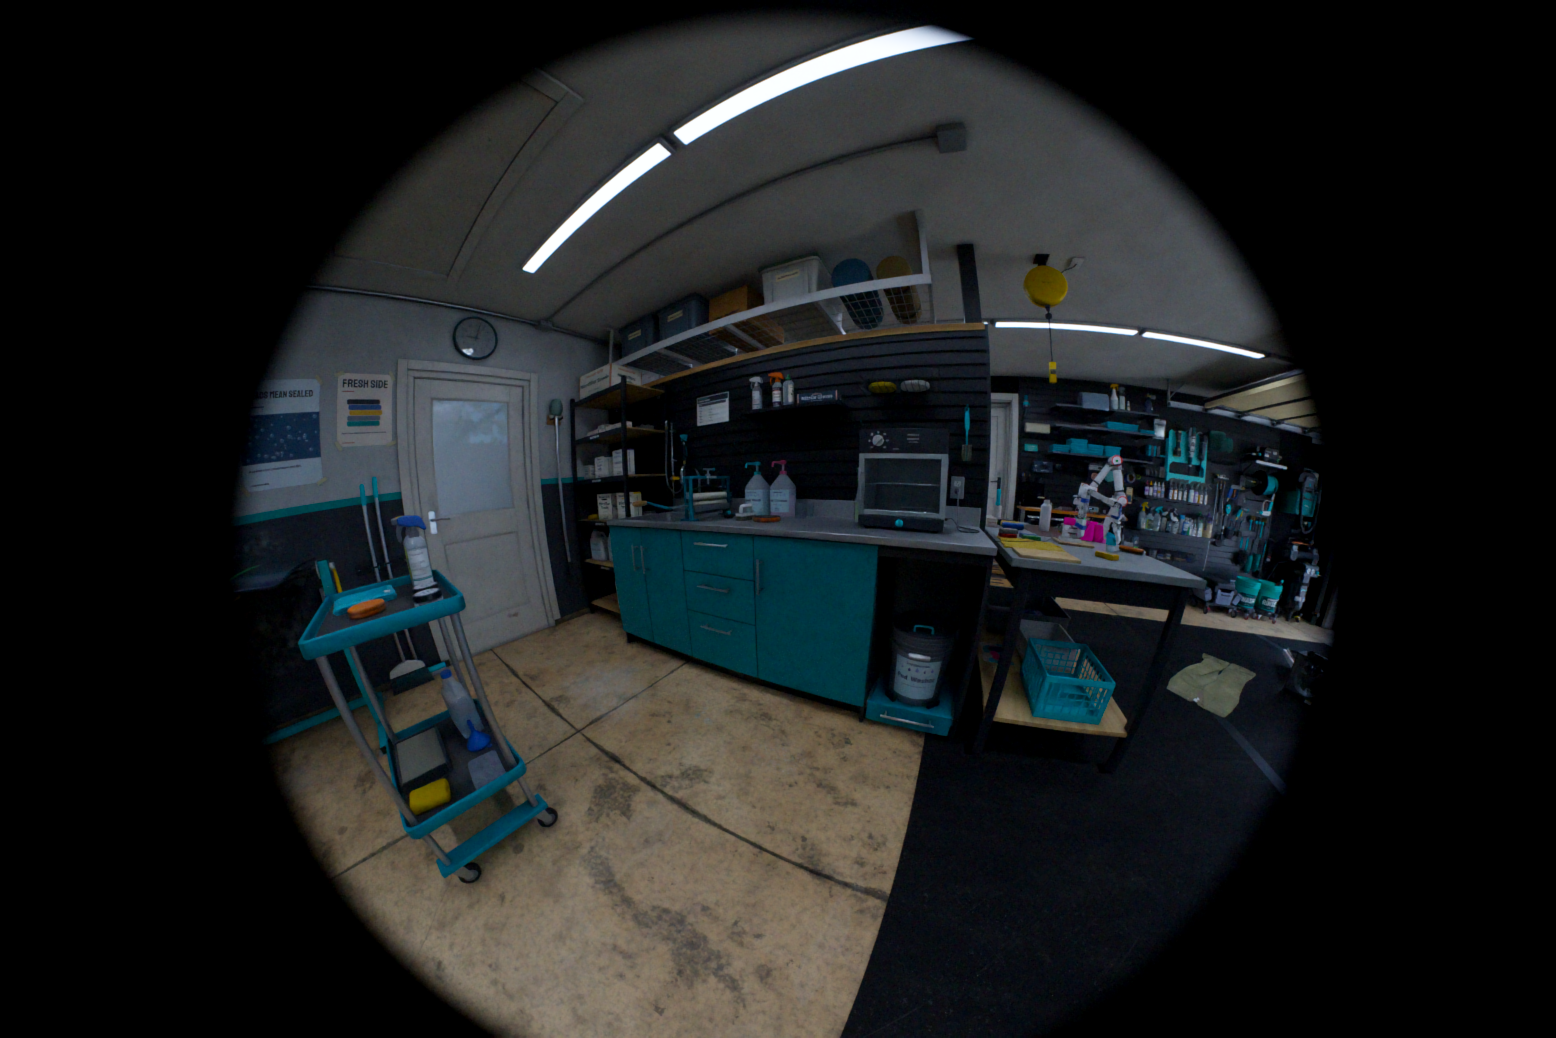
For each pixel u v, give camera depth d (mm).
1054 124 406
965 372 1405
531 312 1669
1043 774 971
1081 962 328
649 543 1818
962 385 1430
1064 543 1189
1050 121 401
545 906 539
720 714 1509
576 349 2207
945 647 1289
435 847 457
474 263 1009
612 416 2633
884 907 624
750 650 1630
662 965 463
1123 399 2327
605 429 2246
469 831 679
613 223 1065
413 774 555
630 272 1503
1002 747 1162
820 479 1913
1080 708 952
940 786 1025
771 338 2007
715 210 1074
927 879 685
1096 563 856
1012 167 653
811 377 1789
